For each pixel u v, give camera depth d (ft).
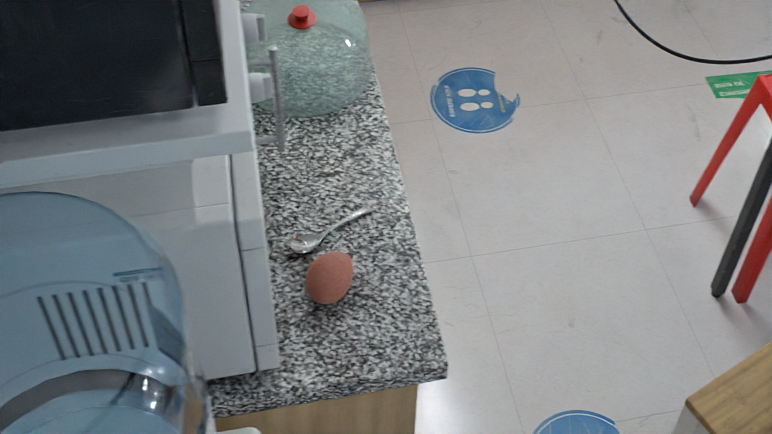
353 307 3.963
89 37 2.478
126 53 2.536
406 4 10.405
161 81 2.624
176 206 3.110
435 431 6.934
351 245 4.187
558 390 7.183
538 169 8.746
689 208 8.453
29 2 2.372
